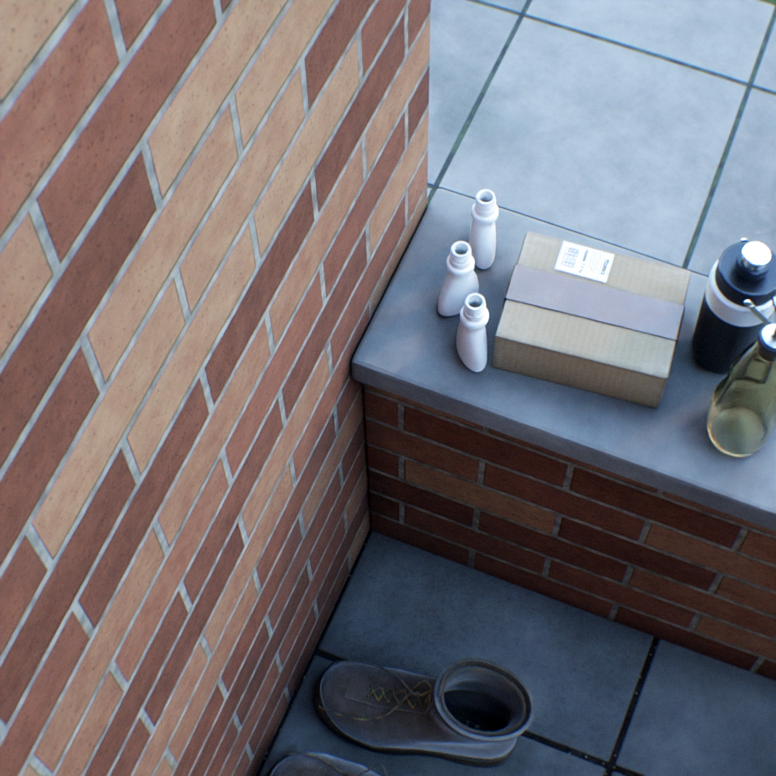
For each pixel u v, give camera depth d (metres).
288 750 1.978
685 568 1.811
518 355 1.584
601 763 1.963
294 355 1.411
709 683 2.015
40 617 1.003
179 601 1.322
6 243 0.769
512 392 1.611
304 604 1.876
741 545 1.693
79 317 0.896
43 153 0.773
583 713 1.997
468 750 1.894
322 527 1.816
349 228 1.442
